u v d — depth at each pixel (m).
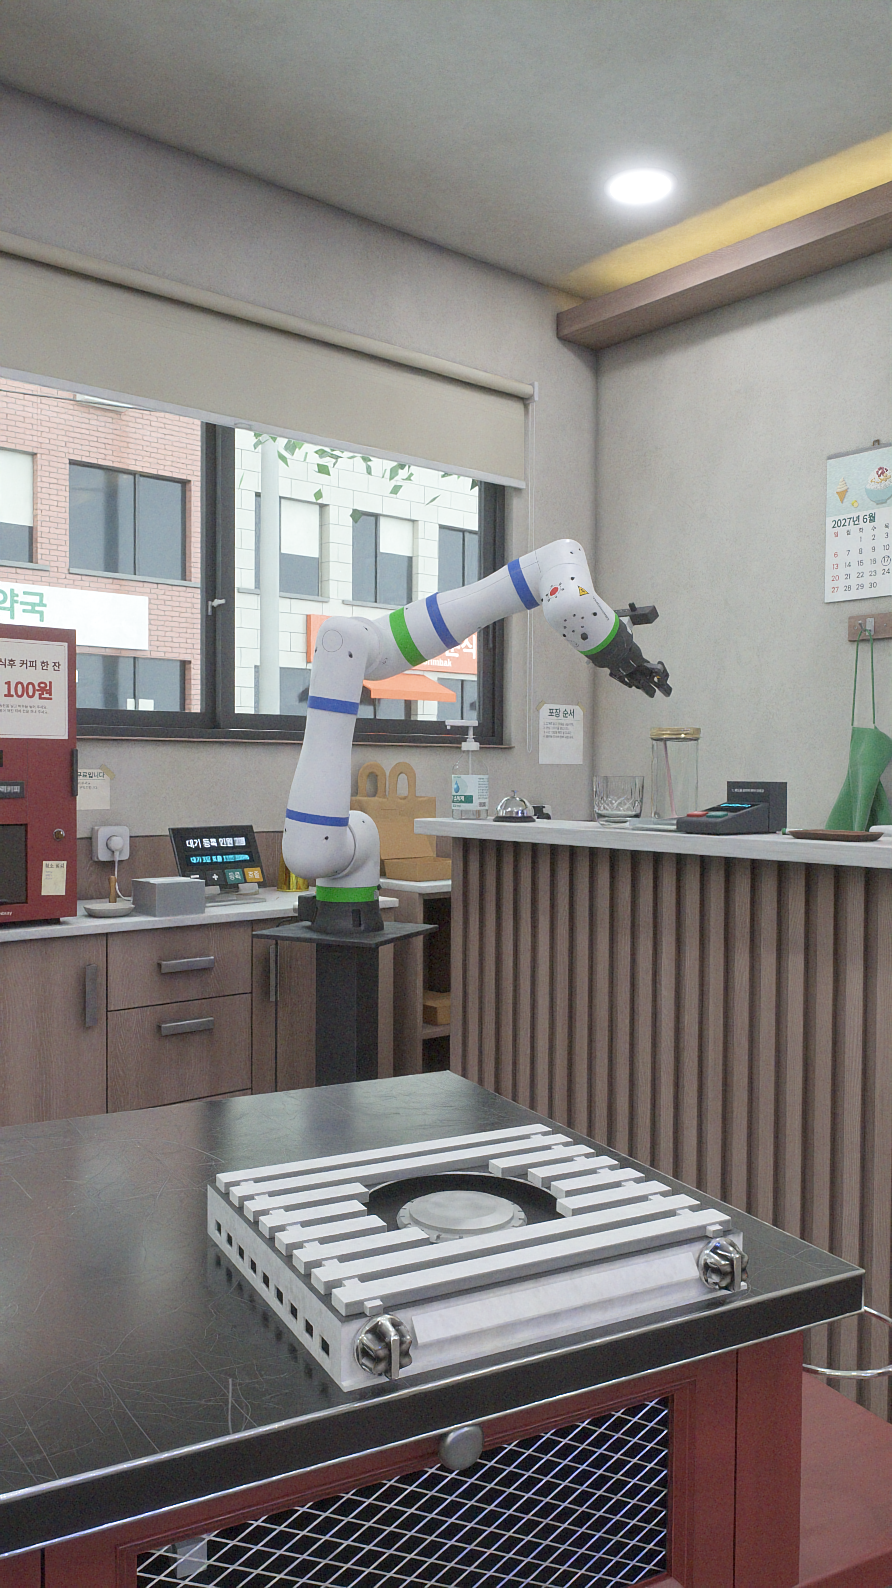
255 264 3.262
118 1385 0.551
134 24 2.587
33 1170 0.841
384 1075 3.068
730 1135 1.977
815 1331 1.846
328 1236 0.635
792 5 2.509
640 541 3.997
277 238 3.304
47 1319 0.616
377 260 3.524
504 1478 0.813
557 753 4.056
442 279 3.684
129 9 2.536
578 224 3.525
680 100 2.868
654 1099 2.099
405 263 3.591
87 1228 0.737
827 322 3.455
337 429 3.426
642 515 3.989
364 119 2.961
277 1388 0.550
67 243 2.924
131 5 2.522
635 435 4.008
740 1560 0.689
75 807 2.528
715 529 3.764
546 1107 2.287
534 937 2.323
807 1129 1.866
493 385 3.763
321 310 3.403
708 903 2.005
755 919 1.934
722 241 3.632
